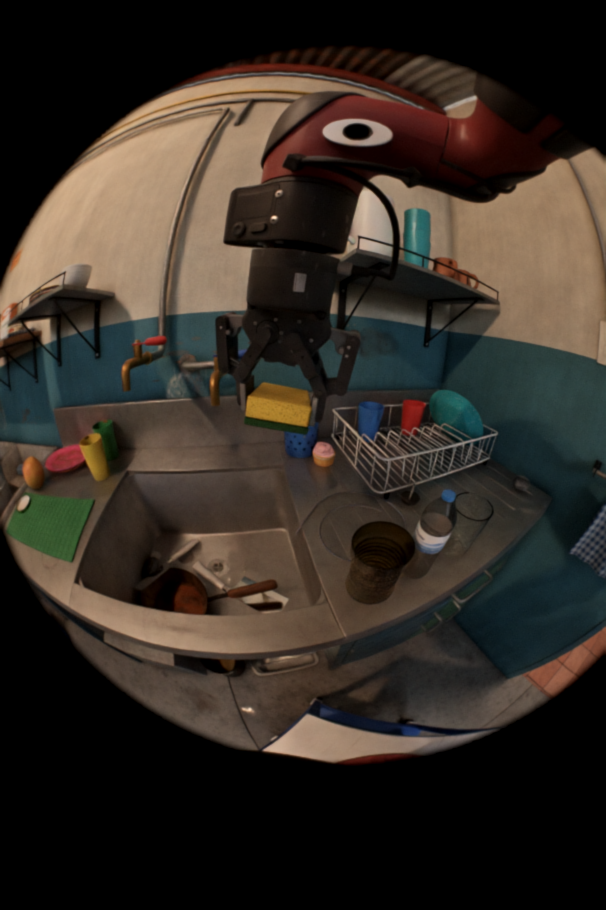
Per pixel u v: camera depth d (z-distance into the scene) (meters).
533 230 0.380
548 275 0.397
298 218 0.114
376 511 0.446
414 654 0.539
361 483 0.540
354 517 0.426
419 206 0.626
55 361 0.307
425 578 0.280
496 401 0.665
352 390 0.778
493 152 0.050
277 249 0.128
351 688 0.378
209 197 0.395
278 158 0.086
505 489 0.497
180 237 0.416
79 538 0.161
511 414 0.608
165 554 0.440
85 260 0.263
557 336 0.424
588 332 0.322
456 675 0.356
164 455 0.536
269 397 0.217
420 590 0.259
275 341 0.191
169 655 0.218
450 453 0.704
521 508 0.414
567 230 0.265
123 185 0.201
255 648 0.150
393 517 0.426
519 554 0.503
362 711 0.242
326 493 0.495
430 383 0.899
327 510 0.439
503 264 0.540
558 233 0.301
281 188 0.100
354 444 0.736
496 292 0.600
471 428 0.623
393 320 0.750
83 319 0.342
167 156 0.229
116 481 0.367
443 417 0.734
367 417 0.672
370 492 0.508
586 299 0.301
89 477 0.328
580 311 0.332
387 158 0.094
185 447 0.601
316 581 0.298
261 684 0.342
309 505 0.451
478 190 0.097
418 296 0.738
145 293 0.433
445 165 0.084
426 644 0.584
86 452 0.300
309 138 0.073
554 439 0.456
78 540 0.155
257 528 0.633
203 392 0.600
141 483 0.448
